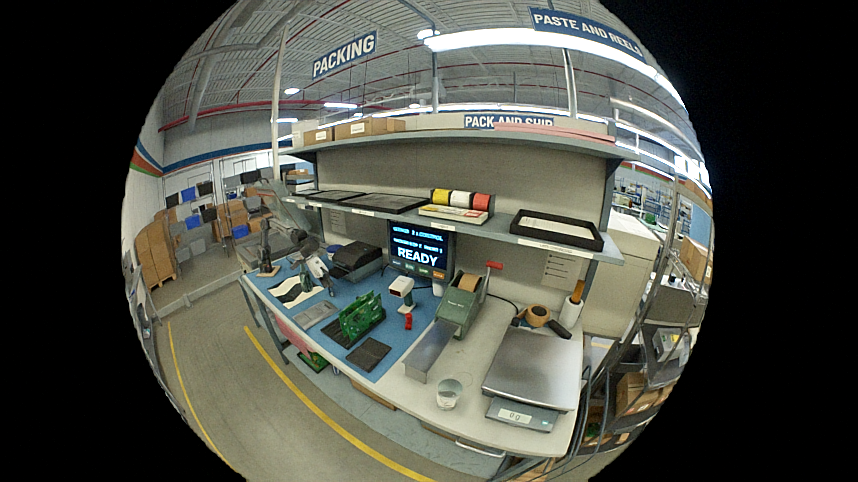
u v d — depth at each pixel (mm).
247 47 1217
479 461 759
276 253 1546
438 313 848
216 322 1803
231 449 493
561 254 873
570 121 691
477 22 4047
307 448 863
